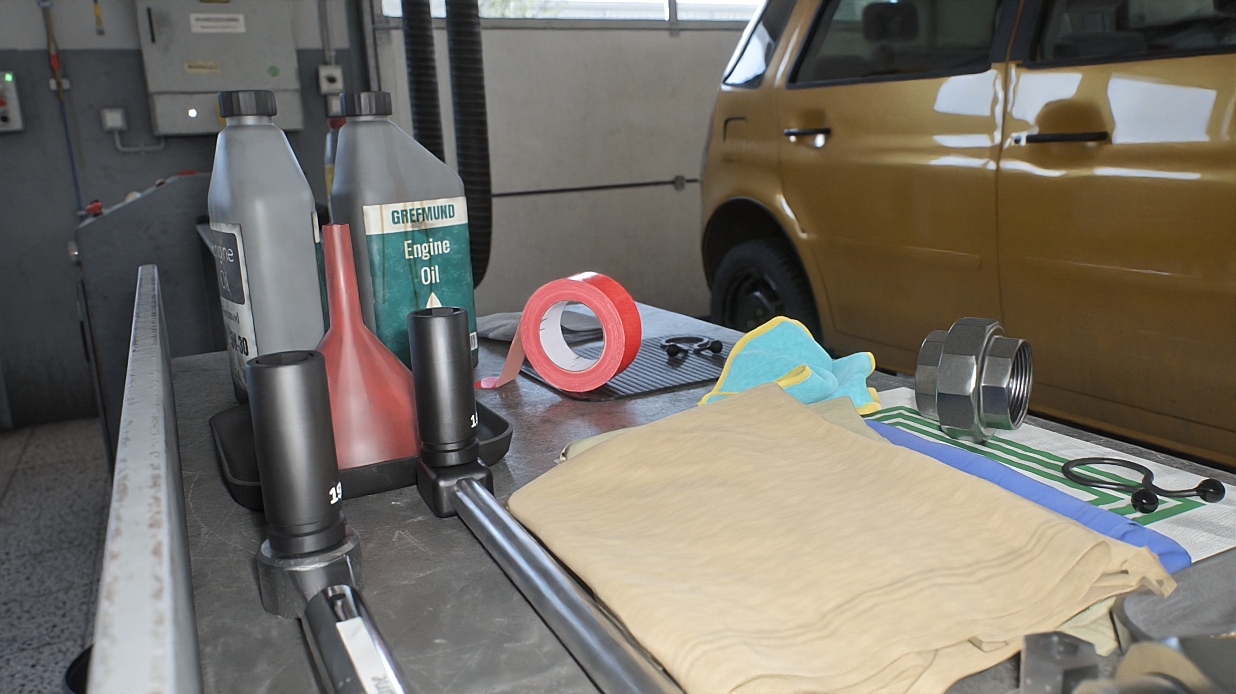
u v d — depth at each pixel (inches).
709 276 132.97
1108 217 73.08
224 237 25.31
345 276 21.40
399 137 27.64
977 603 12.63
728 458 16.94
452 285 29.24
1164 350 71.08
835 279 104.76
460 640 13.91
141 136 152.04
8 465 132.52
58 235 149.17
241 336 25.64
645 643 11.85
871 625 11.96
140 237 97.84
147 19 144.08
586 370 26.67
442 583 15.76
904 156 92.37
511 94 175.91
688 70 191.63
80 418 154.88
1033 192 79.04
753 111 115.93
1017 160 80.32
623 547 14.59
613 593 12.83
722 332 34.52
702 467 16.90
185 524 17.19
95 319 97.24
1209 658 7.79
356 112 27.03
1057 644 10.60
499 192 178.04
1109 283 73.75
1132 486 17.93
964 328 20.73
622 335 25.98
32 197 146.77
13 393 150.02
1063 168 76.26
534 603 14.01
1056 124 77.50
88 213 150.51
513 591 15.35
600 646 12.09
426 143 95.93
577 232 186.61
